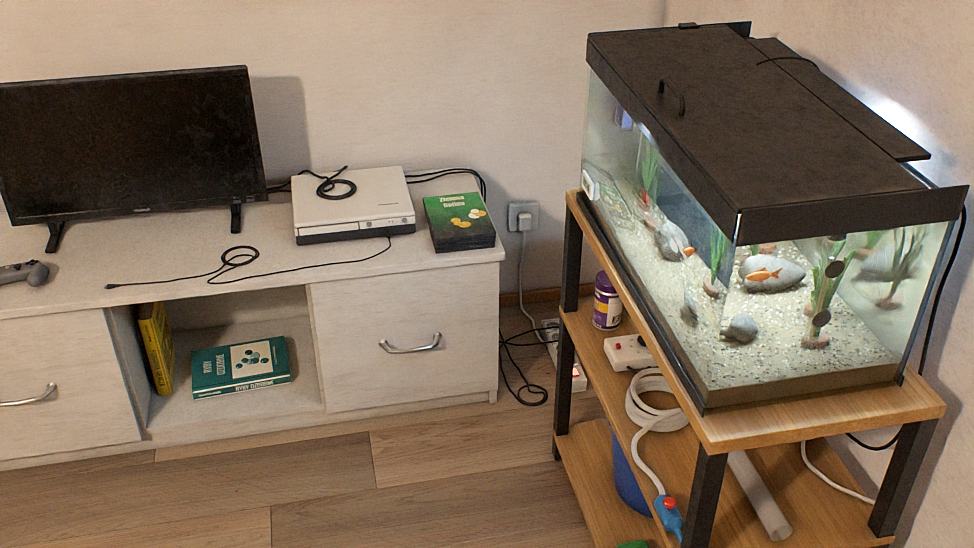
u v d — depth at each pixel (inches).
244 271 76.75
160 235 81.40
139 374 83.34
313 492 81.28
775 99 51.69
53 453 83.35
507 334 100.08
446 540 76.94
